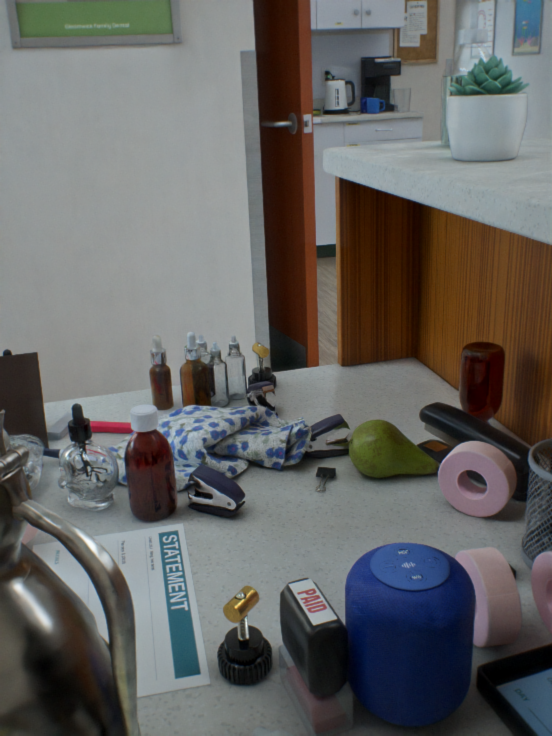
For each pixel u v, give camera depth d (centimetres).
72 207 223.2
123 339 240.2
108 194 224.6
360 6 487.1
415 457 80.1
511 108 77.8
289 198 265.4
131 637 35.1
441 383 105.0
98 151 220.0
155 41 213.1
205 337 246.9
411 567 48.5
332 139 483.3
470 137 79.5
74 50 209.8
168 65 217.2
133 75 215.7
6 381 91.0
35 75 209.4
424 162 82.2
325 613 48.2
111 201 225.5
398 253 108.7
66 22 206.7
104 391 244.2
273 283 291.8
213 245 237.6
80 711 36.8
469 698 52.2
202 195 231.7
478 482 79.4
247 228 238.6
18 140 213.7
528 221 57.2
